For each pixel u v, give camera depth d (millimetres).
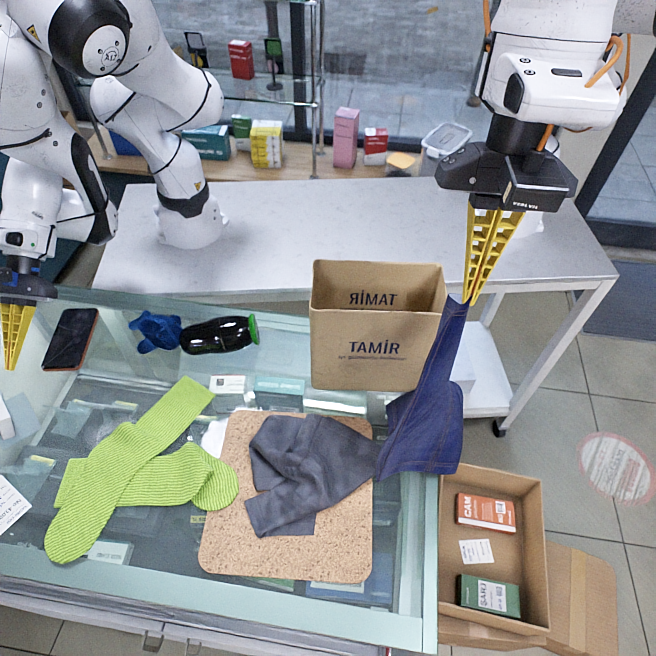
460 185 410
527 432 1837
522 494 1353
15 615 1428
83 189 791
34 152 689
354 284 779
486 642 1238
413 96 3595
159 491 728
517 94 323
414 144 2230
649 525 1623
